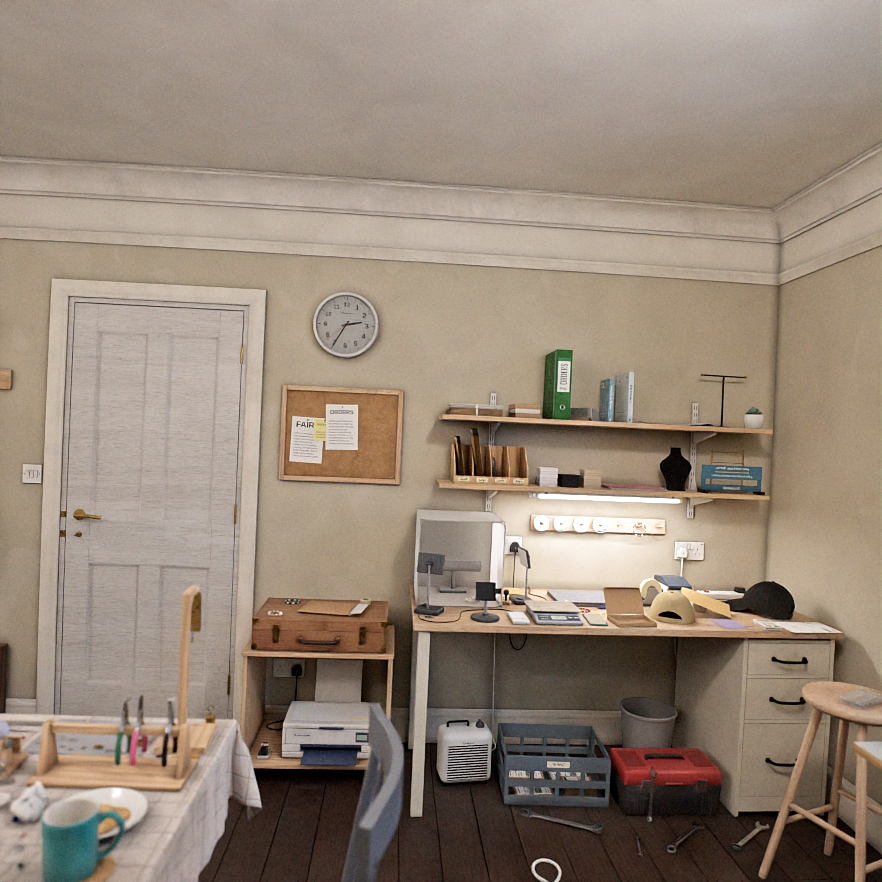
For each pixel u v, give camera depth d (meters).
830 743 2.650
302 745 2.655
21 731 1.425
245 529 2.997
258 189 2.964
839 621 2.636
